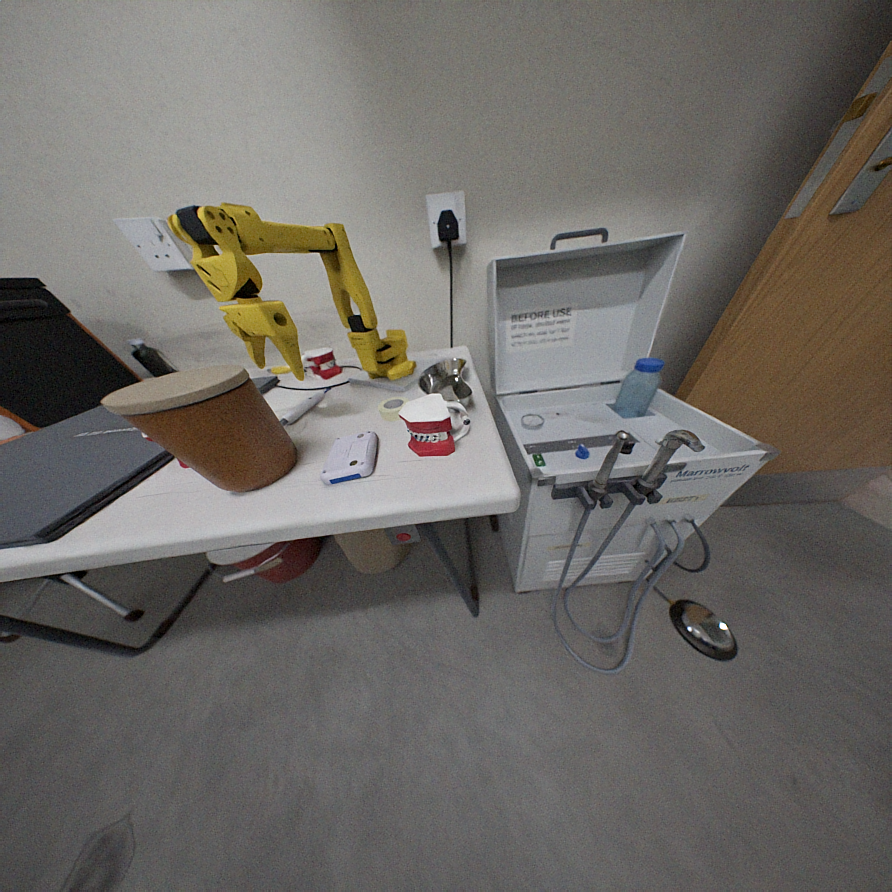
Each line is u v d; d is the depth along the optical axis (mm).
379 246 576
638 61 453
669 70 462
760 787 504
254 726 623
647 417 594
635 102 479
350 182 511
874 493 984
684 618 682
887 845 462
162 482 315
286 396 512
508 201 545
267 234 267
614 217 578
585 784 515
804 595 737
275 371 627
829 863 451
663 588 770
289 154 484
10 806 585
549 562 623
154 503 285
